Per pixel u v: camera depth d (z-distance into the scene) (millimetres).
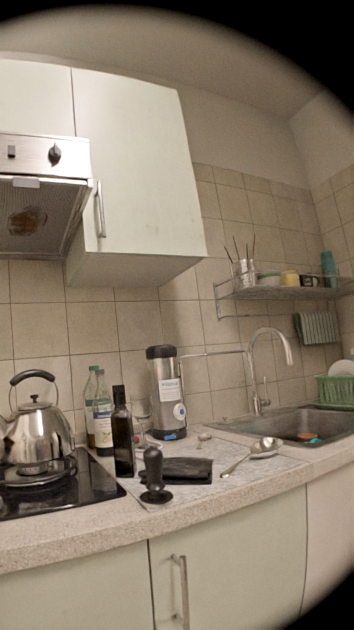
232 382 1277
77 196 722
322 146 1505
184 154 950
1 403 983
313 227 1597
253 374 1182
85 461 797
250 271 1101
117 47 1205
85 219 809
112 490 582
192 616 495
